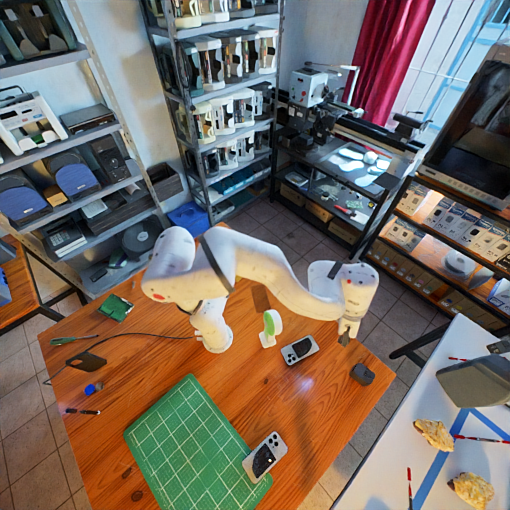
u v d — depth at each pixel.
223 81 1.609
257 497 0.673
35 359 1.793
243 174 2.540
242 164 2.234
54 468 1.396
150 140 1.836
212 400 0.830
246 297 1.076
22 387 1.673
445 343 1.068
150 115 1.720
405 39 1.545
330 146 2.175
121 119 1.333
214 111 1.762
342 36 1.915
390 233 1.814
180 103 1.675
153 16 1.373
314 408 0.810
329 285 0.494
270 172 2.574
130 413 0.811
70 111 1.397
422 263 1.707
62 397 0.842
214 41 1.400
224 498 0.673
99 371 0.896
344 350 0.925
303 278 2.188
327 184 2.375
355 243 2.268
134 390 0.855
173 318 1.022
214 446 0.750
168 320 1.017
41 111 1.122
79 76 1.325
